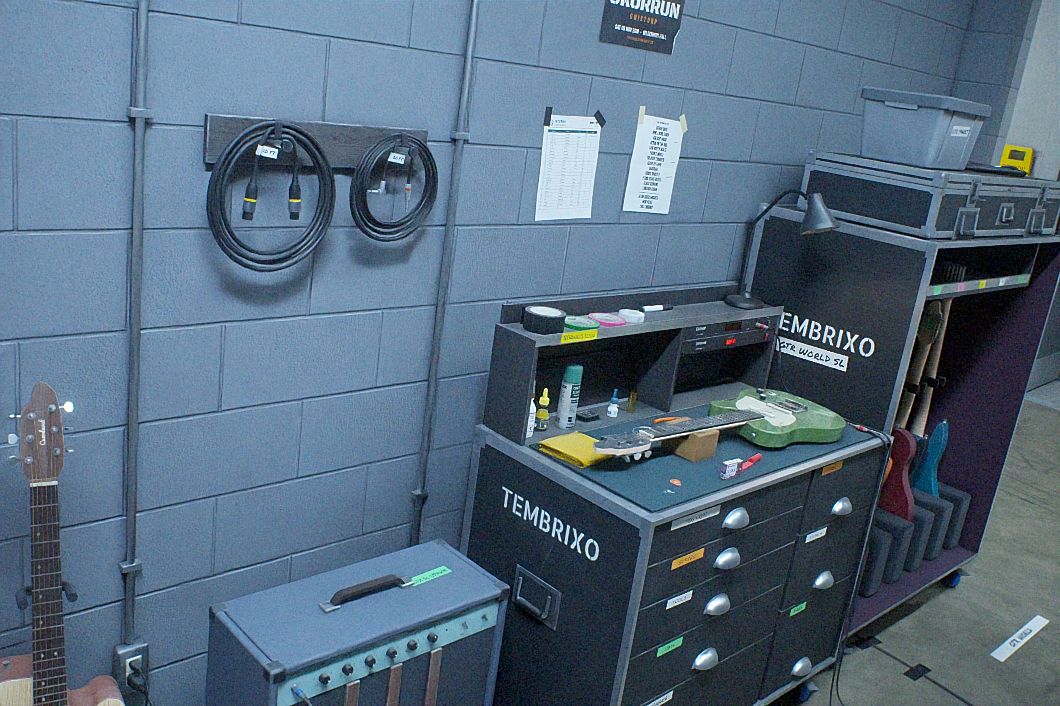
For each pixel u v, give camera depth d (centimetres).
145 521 202.3
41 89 164.2
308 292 213.6
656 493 218.4
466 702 226.2
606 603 217.4
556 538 227.5
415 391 244.2
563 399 250.3
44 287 174.3
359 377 230.5
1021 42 388.4
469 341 252.0
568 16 242.4
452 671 219.2
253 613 198.0
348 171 211.5
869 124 301.6
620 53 259.1
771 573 255.4
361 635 195.9
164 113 180.0
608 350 270.4
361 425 235.2
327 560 240.5
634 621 212.1
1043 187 335.6
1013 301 374.3
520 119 241.5
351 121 208.3
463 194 235.9
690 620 232.1
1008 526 466.3
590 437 241.2
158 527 204.9
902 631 355.7
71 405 168.3
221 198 185.6
